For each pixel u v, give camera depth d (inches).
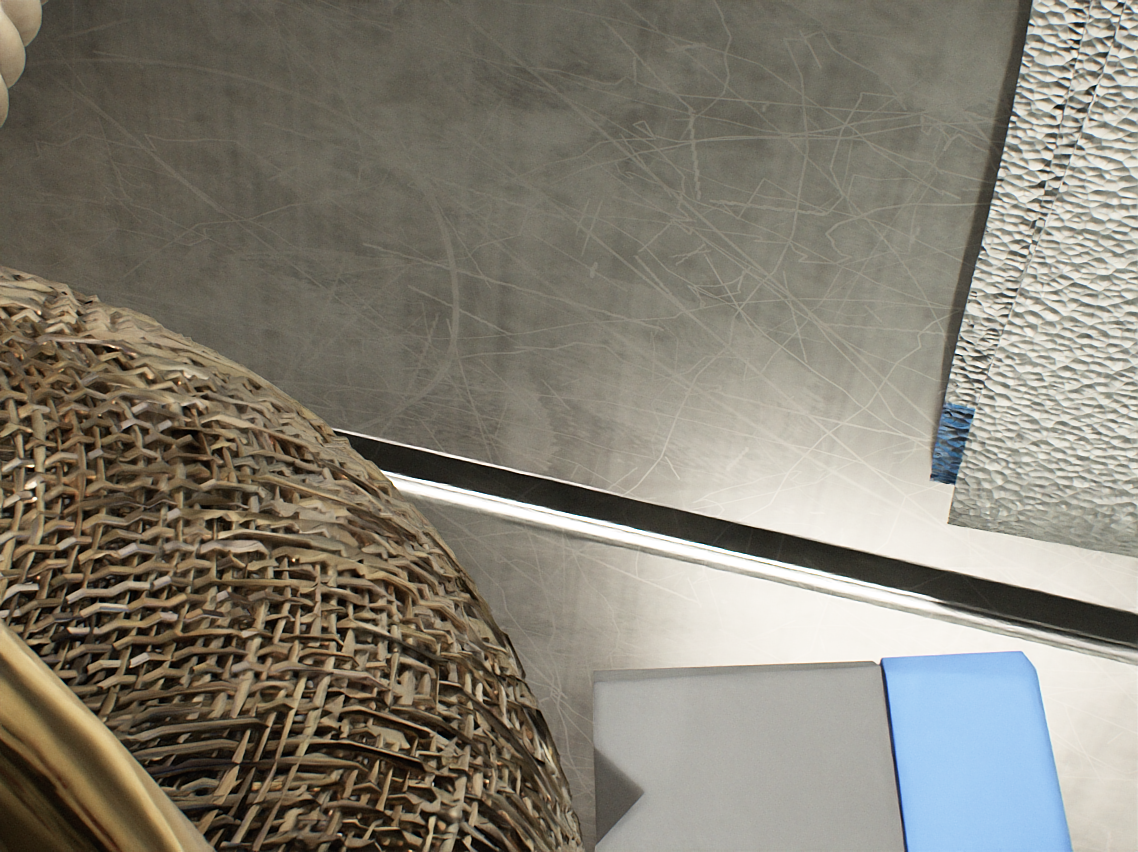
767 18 11.91
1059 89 11.64
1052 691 16.42
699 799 3.66
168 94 13.36
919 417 14.26
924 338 13.66
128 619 3.60
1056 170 11.93
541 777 4.45
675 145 12.80
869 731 3.75
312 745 3.73
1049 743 3.73
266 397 4.60
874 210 12.88
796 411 14.48
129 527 3.78
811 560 16.09
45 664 3.18
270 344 15.09
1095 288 12.44
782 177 12.83
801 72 12.16
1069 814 17.76
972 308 13.10
